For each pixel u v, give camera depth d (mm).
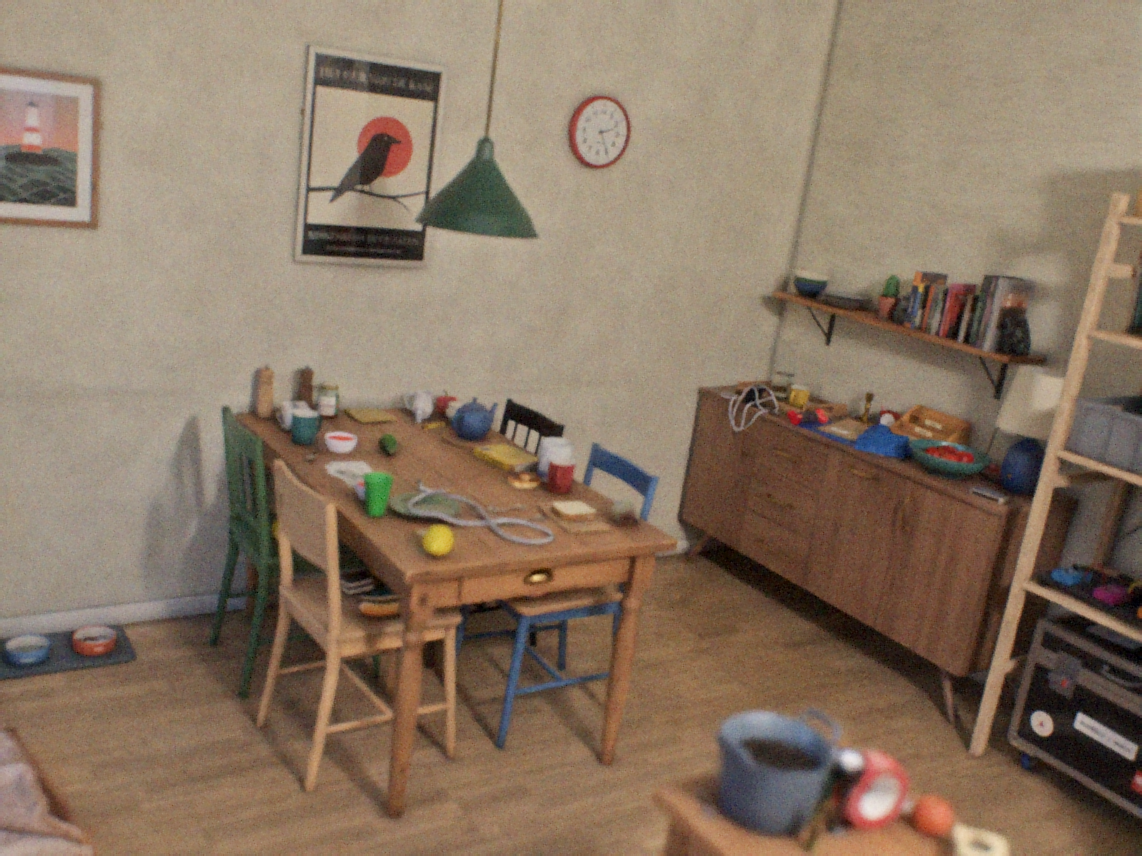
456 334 4193
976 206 4196
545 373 4466
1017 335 3884
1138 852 3279
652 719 3659
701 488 4907
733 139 4632
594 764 3353
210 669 3593
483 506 3215
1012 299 3909
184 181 3501
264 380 3747
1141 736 3257
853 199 4698
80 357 3487
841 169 4747
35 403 3455
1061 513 3864
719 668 4082
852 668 4230
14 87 3165
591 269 4438
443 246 4055
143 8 3293
